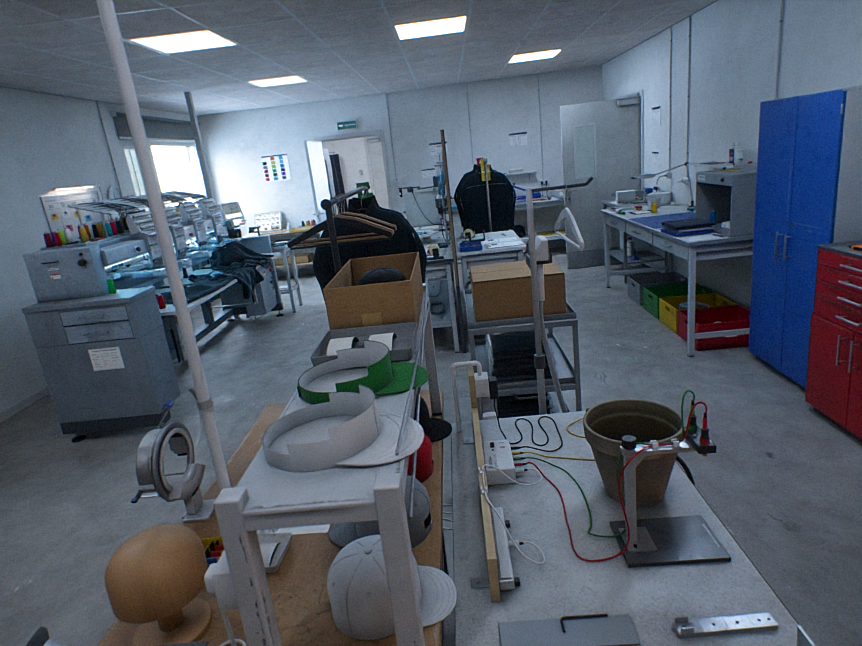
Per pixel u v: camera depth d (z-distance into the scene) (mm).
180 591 1087
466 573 1305
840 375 3068
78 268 3949
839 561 2274
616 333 5080
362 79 7100
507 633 1130
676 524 1371
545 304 2871
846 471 2818
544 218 9323
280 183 9289
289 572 1304
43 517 3249
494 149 9045
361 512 757
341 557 1158
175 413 4472
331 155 14226
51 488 3558
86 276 3963
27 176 5309
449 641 2104
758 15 4425
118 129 6817
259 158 9189
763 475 2855
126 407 4064
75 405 4071
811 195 3316
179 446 1624
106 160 6542
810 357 3312
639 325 5217
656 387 3940
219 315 6771
